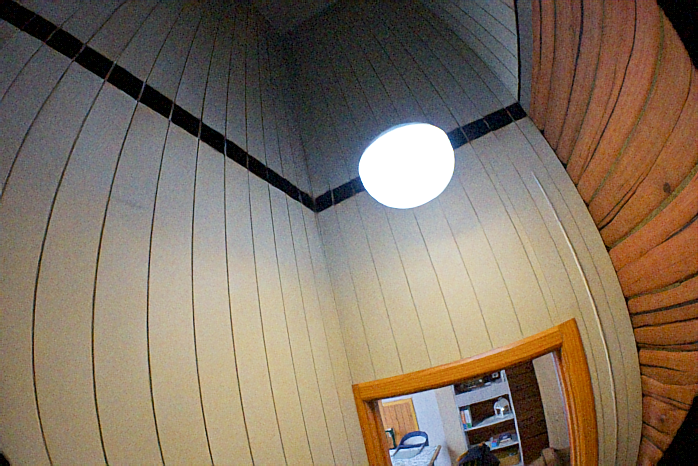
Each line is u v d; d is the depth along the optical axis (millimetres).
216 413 491
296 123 1581
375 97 1375
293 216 1126
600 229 743
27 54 280
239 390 574
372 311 1064
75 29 413
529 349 738
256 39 1549
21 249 272
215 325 595
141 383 388
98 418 290
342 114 1454
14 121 274
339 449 765
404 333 978
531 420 2553
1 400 139
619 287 633
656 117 276
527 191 891
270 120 1280
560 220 796
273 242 933
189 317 542
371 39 1541
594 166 625
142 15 667
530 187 889
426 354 916
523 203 889
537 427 2476
